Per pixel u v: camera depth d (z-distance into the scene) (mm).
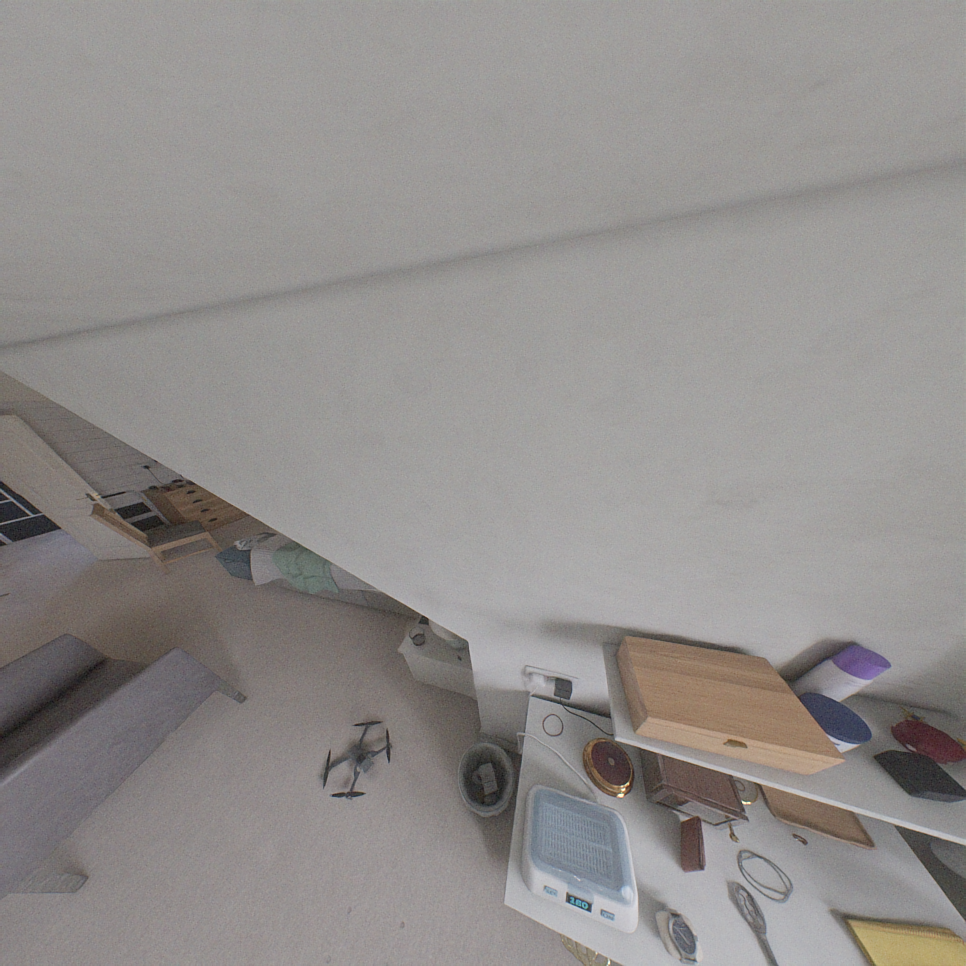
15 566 2926
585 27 113
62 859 1014
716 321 278
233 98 134
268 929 864
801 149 178
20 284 323
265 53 117
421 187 197
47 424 2572
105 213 210
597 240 270
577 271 287
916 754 398
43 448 2250
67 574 2747
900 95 146
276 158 168
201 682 1298
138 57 116
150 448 708
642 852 570
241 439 588
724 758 427
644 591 509
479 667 892
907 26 117
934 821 359
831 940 473
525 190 204
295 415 507
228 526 3649
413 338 371
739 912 501
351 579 1870
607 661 585
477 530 542
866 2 109
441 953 816
